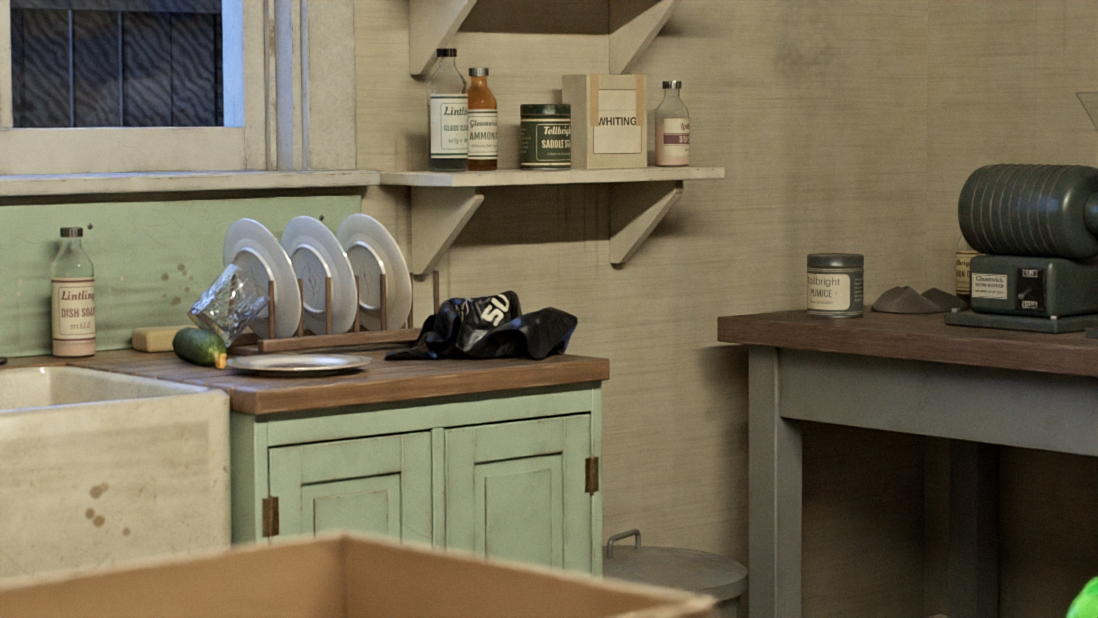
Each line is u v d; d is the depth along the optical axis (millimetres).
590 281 4329
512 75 4188
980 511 4732
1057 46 4629
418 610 1499
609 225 4351
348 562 1546
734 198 4548
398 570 1510
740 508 4604
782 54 4609
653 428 4448
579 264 4310
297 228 3644
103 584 1427
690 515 4521
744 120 4554
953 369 4046
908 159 4854
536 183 3973
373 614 1531
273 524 3189
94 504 3031
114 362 3515
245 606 1498
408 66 4044
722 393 4557
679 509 4502
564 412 3508
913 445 4912
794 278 4664
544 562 3503
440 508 3372
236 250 3590
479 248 4163
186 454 3114
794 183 4649
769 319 4325
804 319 4321
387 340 3660
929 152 4883
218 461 3146
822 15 4673
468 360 3510
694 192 4481
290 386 3192
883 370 4163
